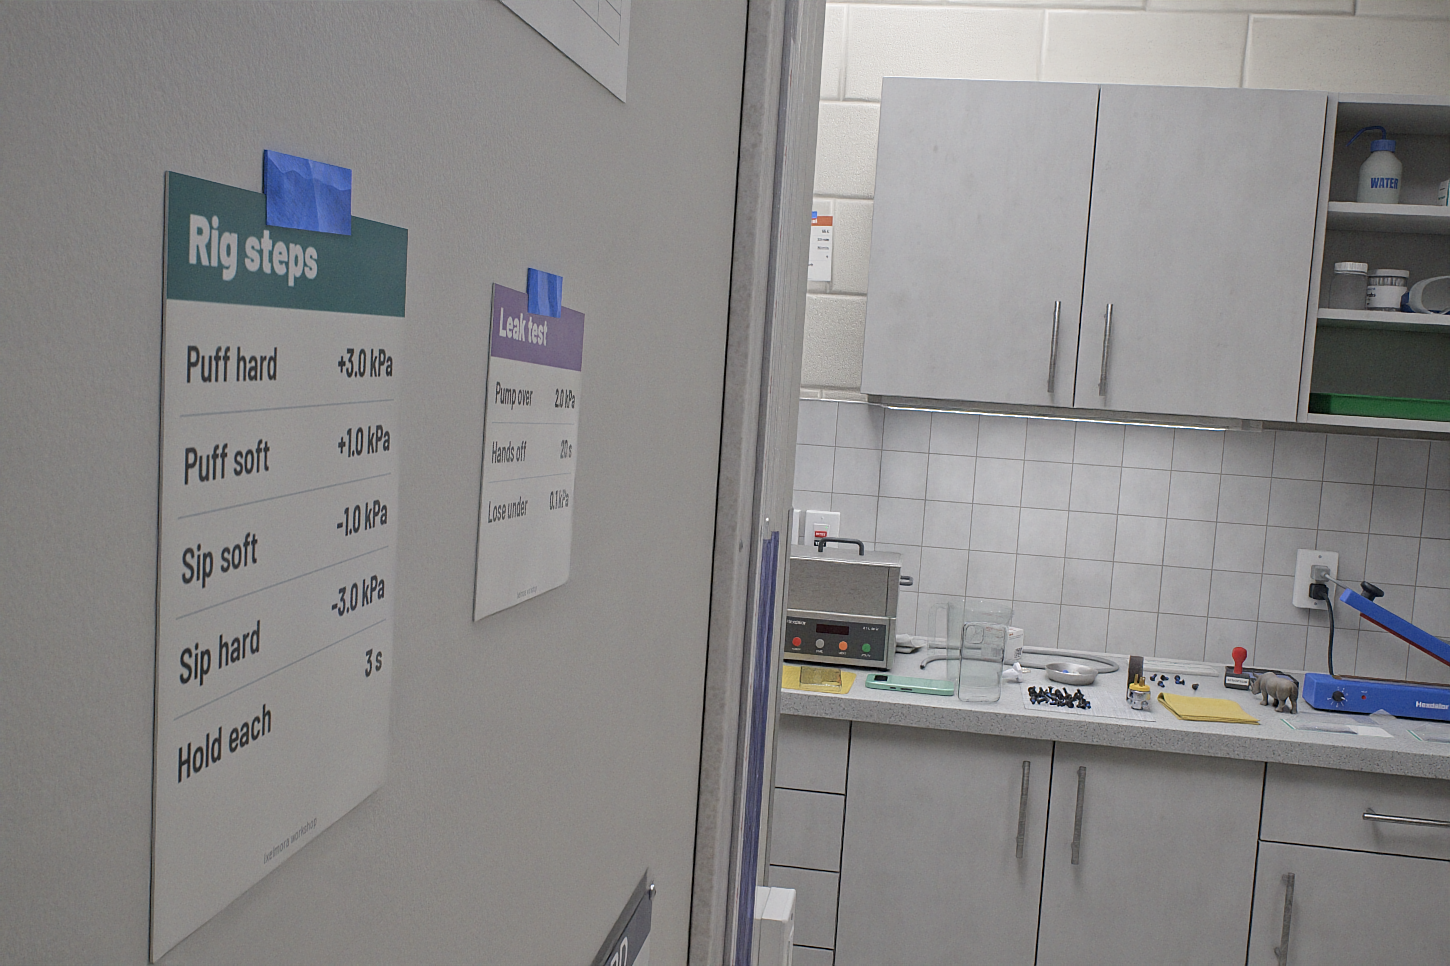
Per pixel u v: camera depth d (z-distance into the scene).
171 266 0.231
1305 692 2.560
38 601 0.204
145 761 0.236
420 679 0.365
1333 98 2.488
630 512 0.611
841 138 2.921
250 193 0.255
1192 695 2.569
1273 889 2.330
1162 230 2.529
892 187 2.596
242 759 0.269
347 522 0.309
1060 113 2.541
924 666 2.643
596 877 0.598
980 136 2.565
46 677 0.207
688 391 0.733
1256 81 2.790
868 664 2.599
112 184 0.214
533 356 0.443
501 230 0.404
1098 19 2.827
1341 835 2.307
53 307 0.202
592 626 0.555
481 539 0.404
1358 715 2.489
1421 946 2.301
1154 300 2.540
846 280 2.940
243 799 0.270
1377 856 2.301
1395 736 2.346
